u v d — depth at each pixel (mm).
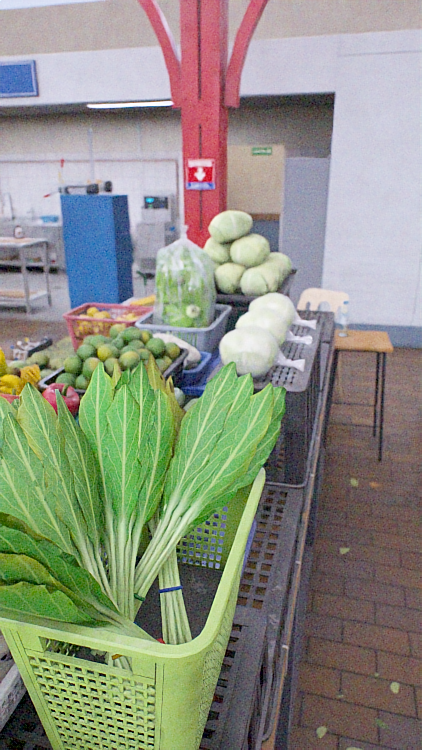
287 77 4870
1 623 466
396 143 4828
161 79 5153
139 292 7976
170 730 495
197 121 4110
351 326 5492
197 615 673
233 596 674
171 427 683
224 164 4350
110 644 440
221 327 1923
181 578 734
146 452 652
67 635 449
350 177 5023
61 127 8990
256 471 668
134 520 627
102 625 486
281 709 1371
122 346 1398
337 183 5070
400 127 4777
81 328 2209
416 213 4984
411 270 5169
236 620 780
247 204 9901
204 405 673
